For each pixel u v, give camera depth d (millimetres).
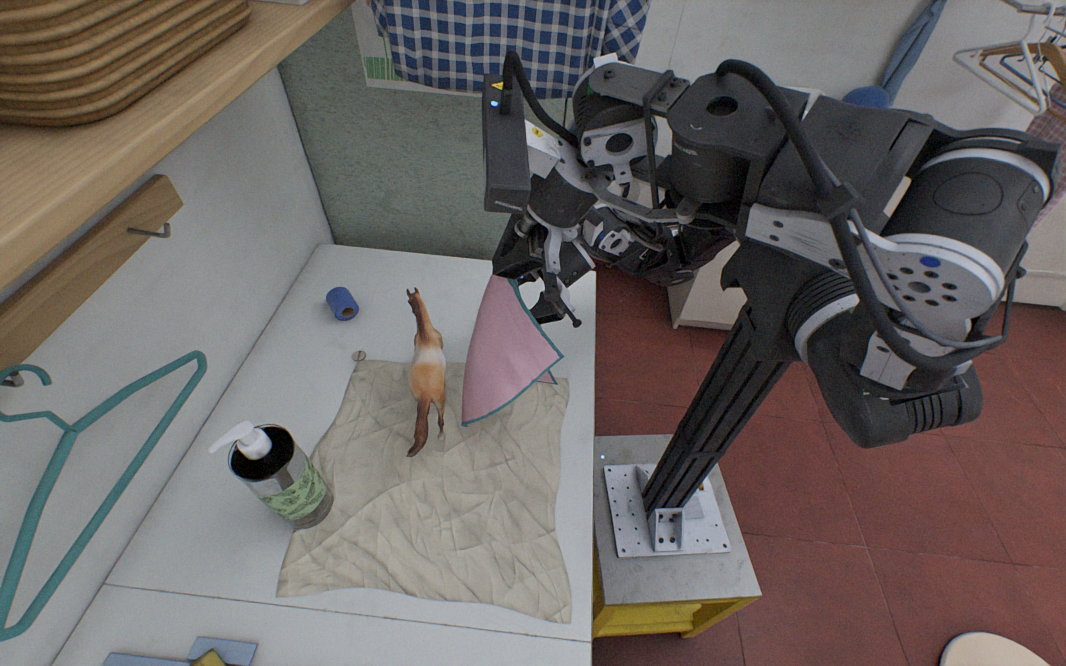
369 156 925
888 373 349
